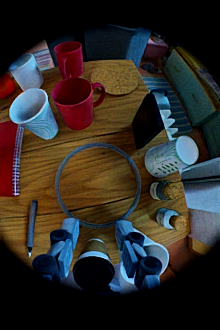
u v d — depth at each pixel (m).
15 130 0.251
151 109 0.185
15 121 0.158
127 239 0.070
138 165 0.275
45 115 0.187
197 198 0.325
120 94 0.312
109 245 0.227
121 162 0.273
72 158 0.264
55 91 0.201
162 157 0.211
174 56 1.108
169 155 0.191
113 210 0.247
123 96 0.318
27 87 0.271
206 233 0.205
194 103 1.104
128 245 0.063
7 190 0.217
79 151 0.269
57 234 0.065
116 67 0.340
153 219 0.250
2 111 0.273
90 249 0.165
